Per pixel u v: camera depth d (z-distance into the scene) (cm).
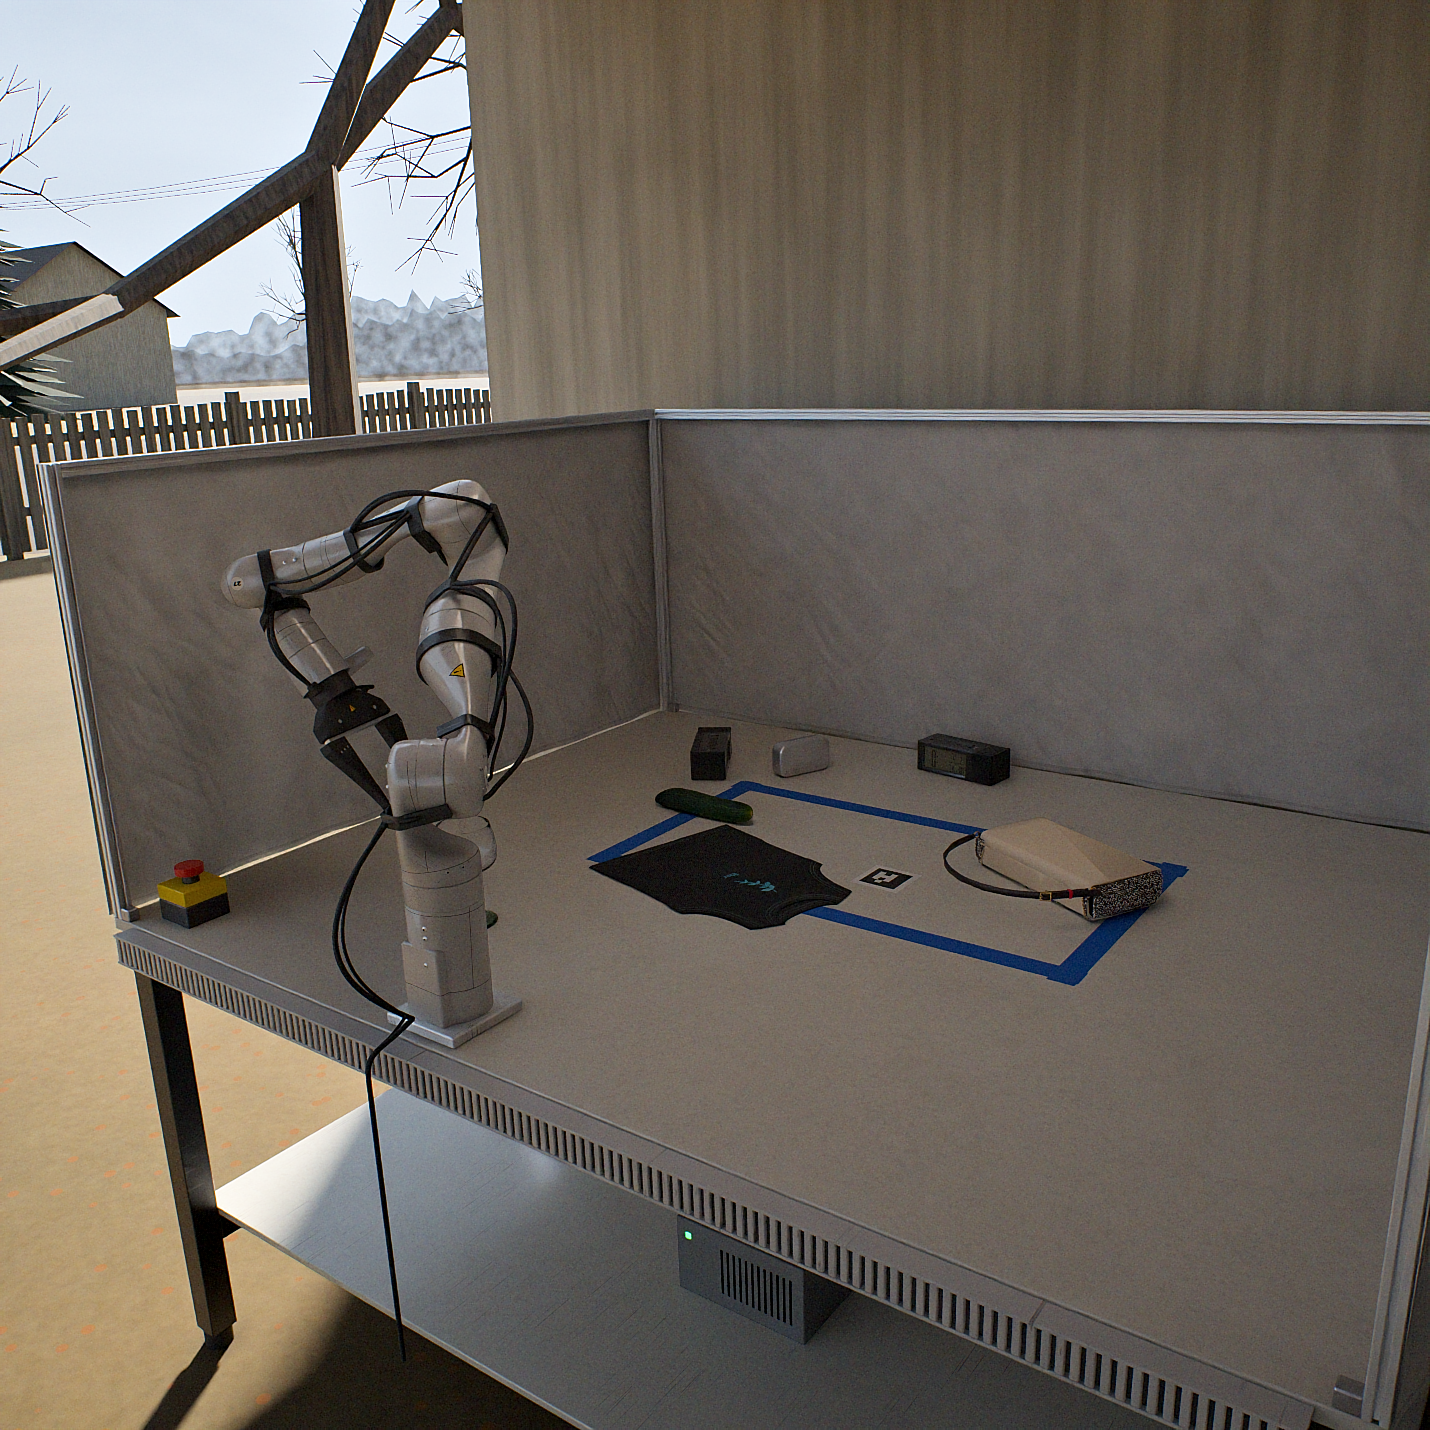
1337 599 201.3
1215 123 207.2
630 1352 169.3
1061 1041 145.0
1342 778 207.1
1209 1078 136.6
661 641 281.0
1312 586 203.2
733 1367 166.2
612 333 283.6
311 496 205.1
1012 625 234.8
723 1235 173.6
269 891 193.7
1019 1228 114.4
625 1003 156.9
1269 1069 137.8
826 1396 161.0
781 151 250.8
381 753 223.2
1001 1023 149.4
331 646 178.6
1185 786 222.4
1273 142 203.2
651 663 282.9
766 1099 135.8
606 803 227.3
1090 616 226.0
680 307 272.2
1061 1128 128.9
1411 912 173.9
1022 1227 114.5
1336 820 207.9
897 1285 111.3
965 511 234.7
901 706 252.1
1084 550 223.5
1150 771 225.4
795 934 174.0
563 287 288.0
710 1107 134.6
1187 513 211.3
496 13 280.1
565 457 251.1
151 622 185.6
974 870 193.2
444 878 145.5
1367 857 192.8
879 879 191.0
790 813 219.5
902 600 246.5
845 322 252.1
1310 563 202.6
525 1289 181.6
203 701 193.8
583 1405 160.8
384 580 219.0
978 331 237.7
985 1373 163.7
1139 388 224.1
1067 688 231.2
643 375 281.7
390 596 220.7
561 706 260.1
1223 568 210.3
